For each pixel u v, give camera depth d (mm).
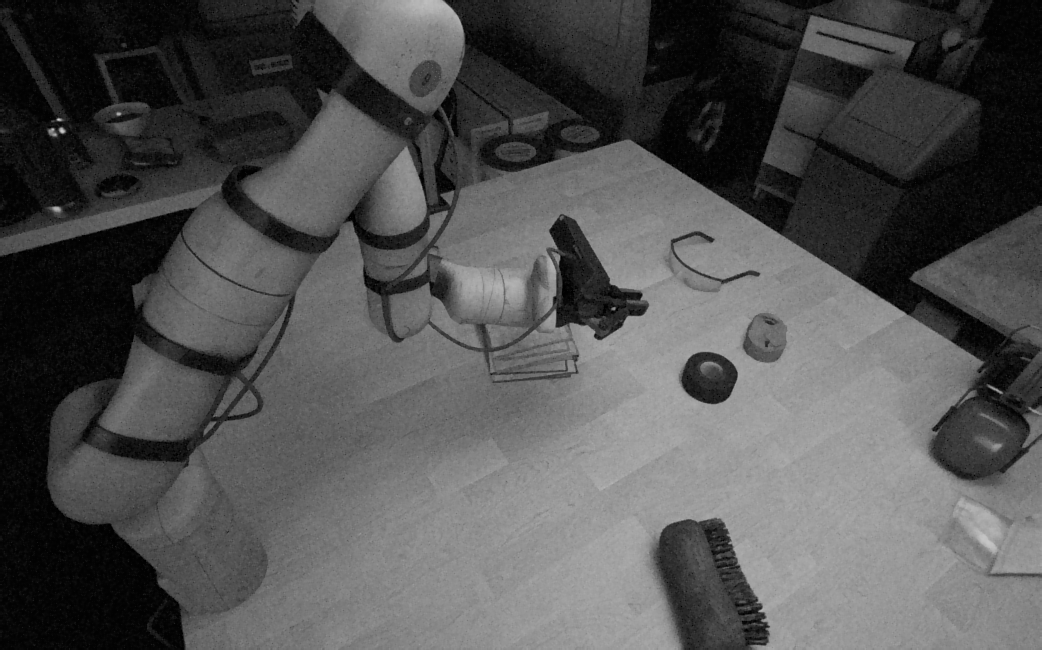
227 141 1516
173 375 424
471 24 3596
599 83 3108
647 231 1237
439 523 745
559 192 1353
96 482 445
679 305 1062
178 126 1735
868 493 782
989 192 2901
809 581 694
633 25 2756
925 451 832
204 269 395
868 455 826
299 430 850
